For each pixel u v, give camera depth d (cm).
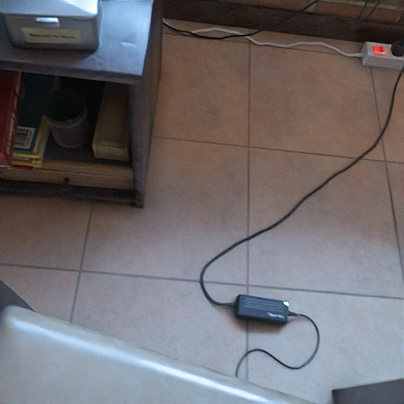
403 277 96.8
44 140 81.1
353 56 125.9
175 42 121.3
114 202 97.8
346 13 121.4
